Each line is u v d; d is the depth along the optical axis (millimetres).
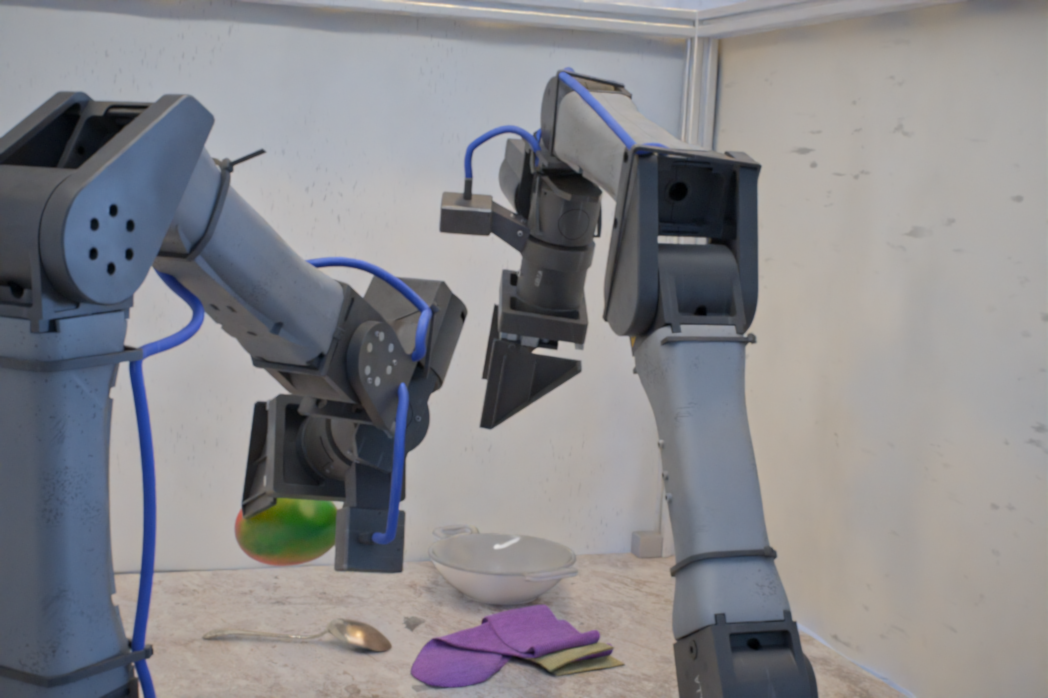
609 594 1565
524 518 1693
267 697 1218
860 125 1383
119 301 677
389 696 1234
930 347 1275
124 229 675
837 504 1416
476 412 1662
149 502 710
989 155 1195
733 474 888
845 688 1310
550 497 1701
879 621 1351
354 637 1337
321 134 1559
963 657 1227
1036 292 1146
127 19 1478
